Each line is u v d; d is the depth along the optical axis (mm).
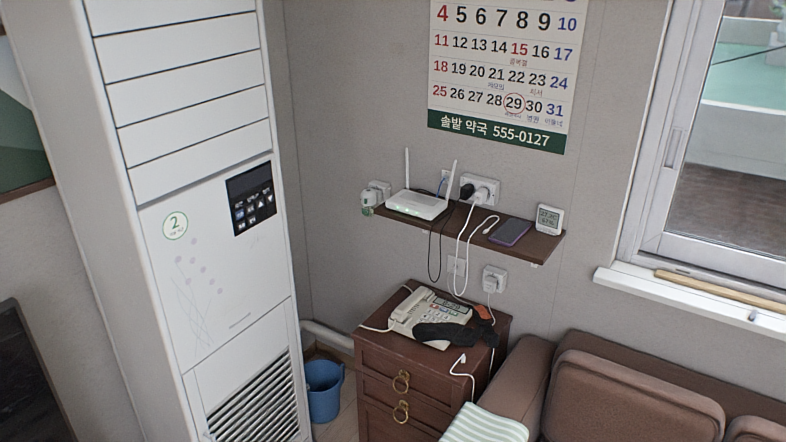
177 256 1285
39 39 1052
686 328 1522
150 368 1441
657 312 1551
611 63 1342
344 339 2250
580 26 1339
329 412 2178
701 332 1503
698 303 1430
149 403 1557
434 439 1756
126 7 1027
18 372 1194
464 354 1660
